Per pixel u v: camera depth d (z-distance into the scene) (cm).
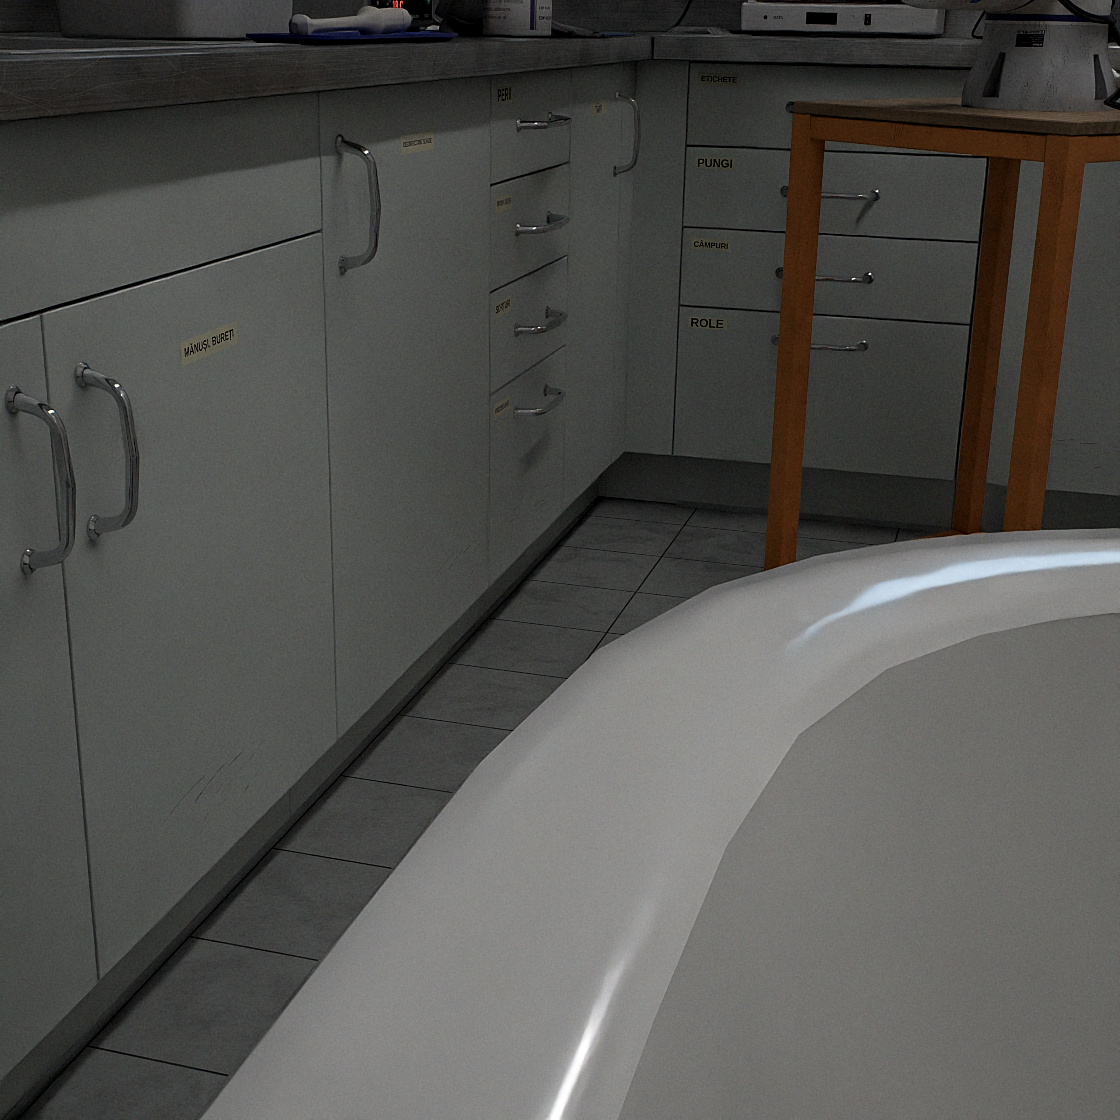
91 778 136.0
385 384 190.7
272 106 154.9
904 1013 24.5
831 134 215.6
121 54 123.4
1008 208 247.7
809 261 225.4
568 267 262.5
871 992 23.5
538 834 17.7
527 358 245.7
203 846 157.6
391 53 172.5
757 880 19.4
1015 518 202.0
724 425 308.3
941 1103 25.3
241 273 152.4
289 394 165.5
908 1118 24.6
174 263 140.2
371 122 178.4
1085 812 26.3
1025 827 25.8
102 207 128.3
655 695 21.4
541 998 14.8
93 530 131.3
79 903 136.3
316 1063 13.8
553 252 253.1
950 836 24.9
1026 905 26.1
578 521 311.9
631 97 290.8
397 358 193.6
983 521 306.4
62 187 122.7
